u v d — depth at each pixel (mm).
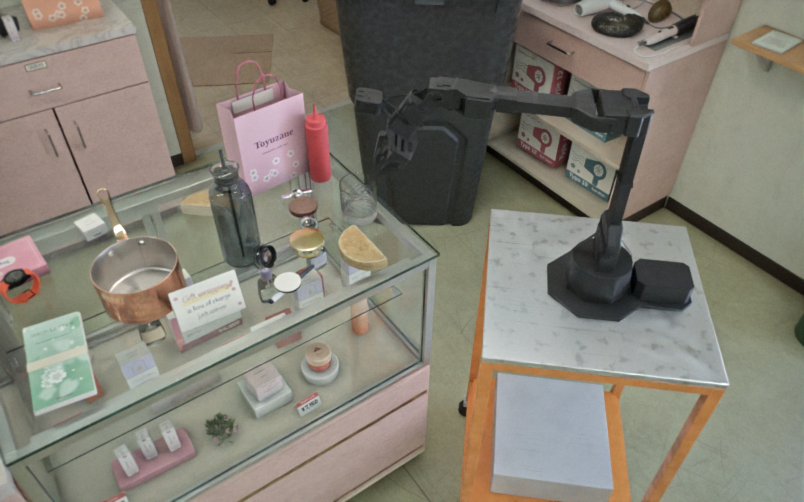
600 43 2389
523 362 1266
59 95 2309
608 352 1283
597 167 2855
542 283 1420
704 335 1318
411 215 2864
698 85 2543
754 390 2291
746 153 2594
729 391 2287
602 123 1092
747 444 2135
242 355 1254
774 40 2223
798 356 2403
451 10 2079
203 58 4052
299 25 4430
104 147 2516
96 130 2460
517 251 1494
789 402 2256
